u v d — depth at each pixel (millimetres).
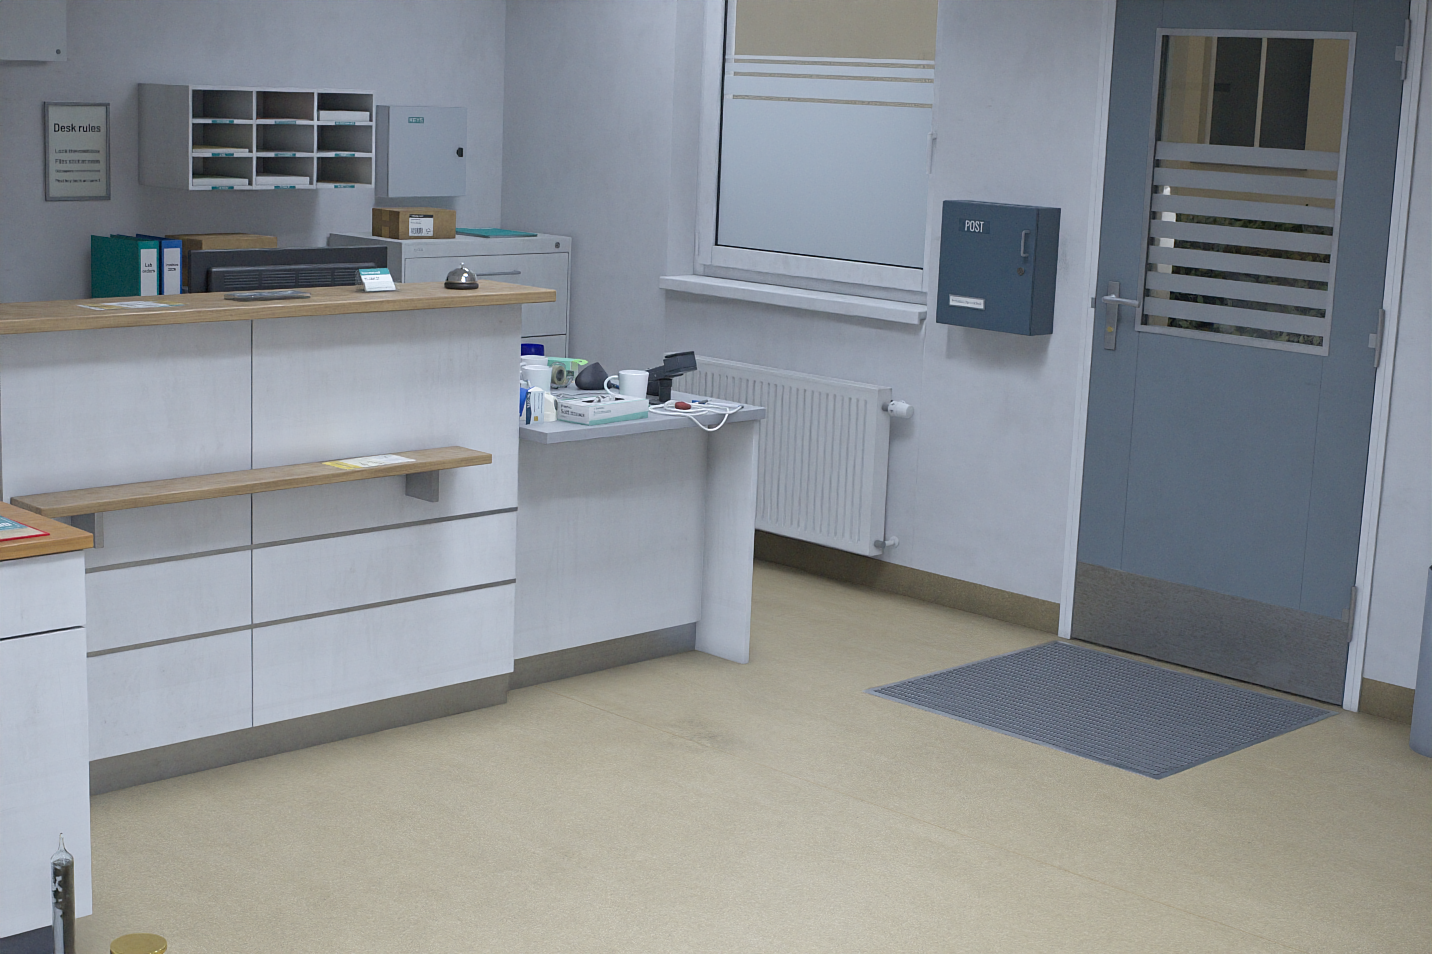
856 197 7057
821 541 7020
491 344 5293
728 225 7493
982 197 6519
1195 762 5277
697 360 7345
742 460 5937
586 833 4617
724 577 6037
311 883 4263
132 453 4622
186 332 4669
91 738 4663
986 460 6617
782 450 7103
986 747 5342
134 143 7016
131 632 4693
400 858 4422
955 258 6467
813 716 5548
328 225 7620
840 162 7090
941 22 6694
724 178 7483
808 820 4757
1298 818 4893
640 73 7538
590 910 4188
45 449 4472
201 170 7200
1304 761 5324
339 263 5235
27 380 4416
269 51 7326
